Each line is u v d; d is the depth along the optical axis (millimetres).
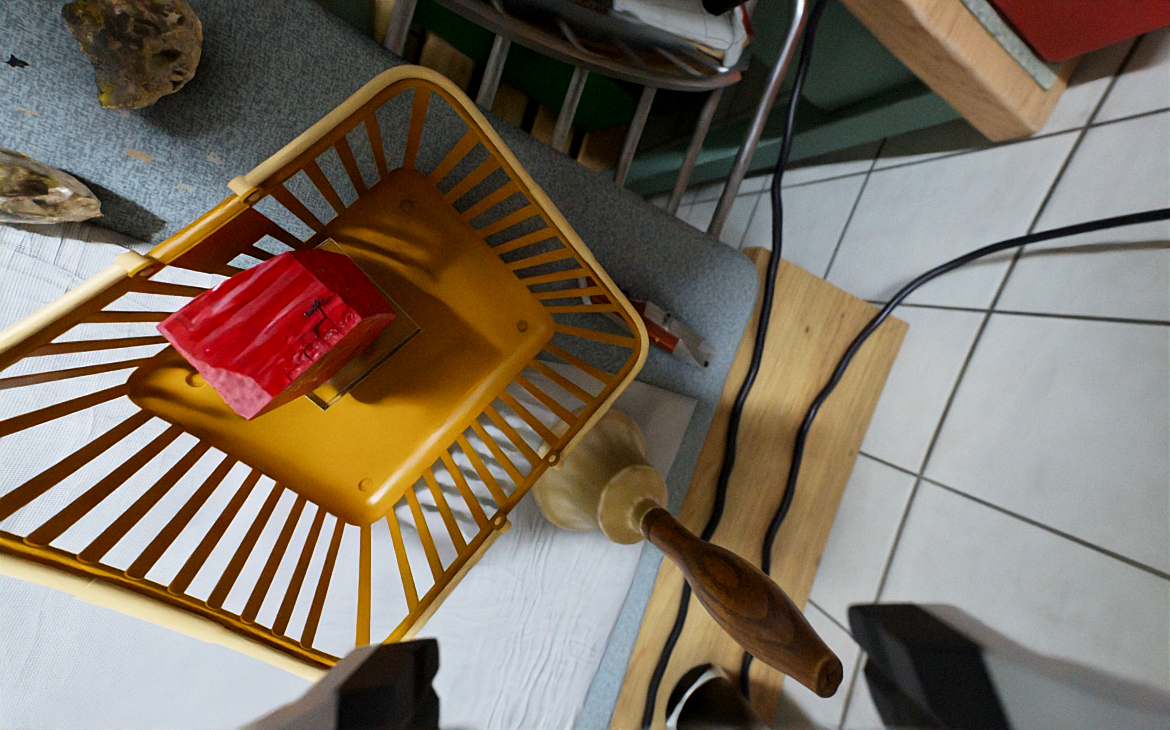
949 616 77
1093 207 383
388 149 218
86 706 213
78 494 197
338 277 150
